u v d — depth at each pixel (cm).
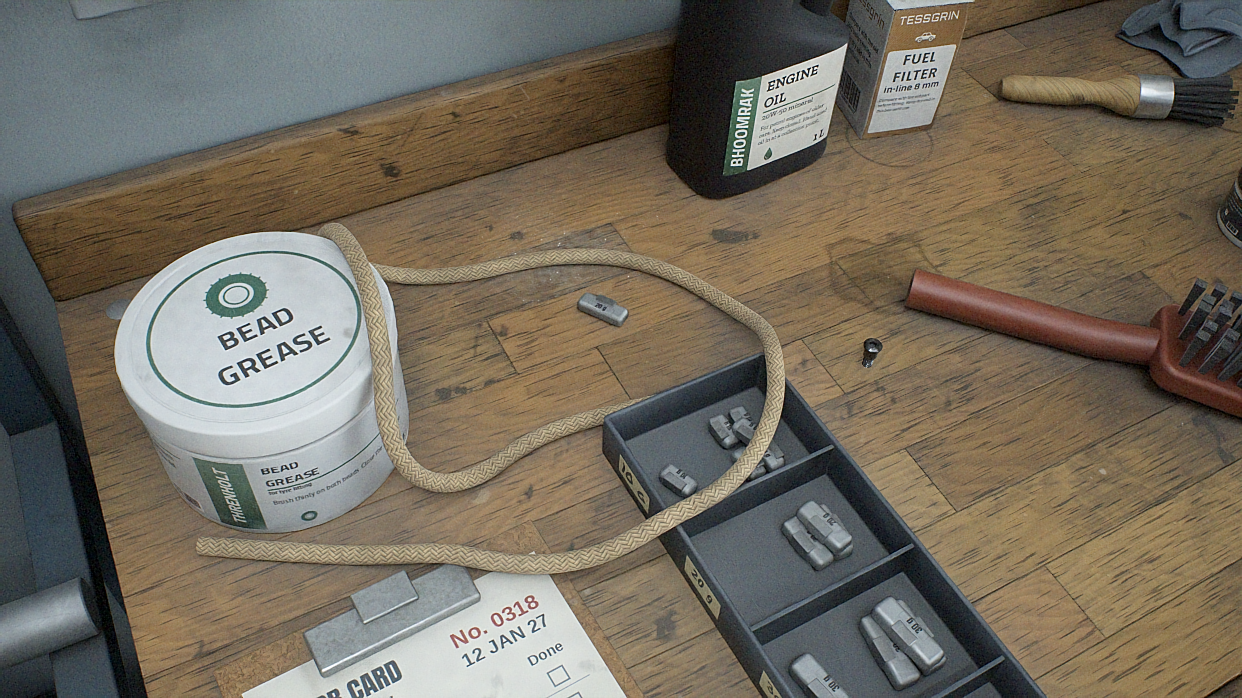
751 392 59.9
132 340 49.7
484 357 61.1
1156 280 67.7
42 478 62.3
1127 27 85.1
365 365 49.3
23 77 54.2
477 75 67.9
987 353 62.9
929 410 59.9
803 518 52.8
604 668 48.8
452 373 60.3
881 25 69.8
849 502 55.2
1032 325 62.1
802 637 50.3
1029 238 69.7
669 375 60.8
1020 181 73.5
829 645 50.1
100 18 54.0
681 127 69.1
